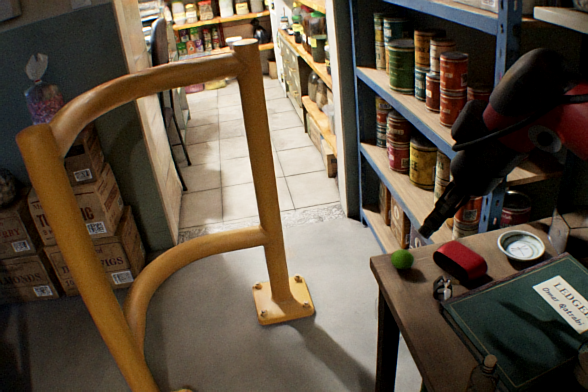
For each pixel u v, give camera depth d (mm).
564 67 445
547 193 1080
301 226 2332
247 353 1641
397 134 1679
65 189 892
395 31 1573
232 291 1956
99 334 1786
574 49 858
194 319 1825
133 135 1958
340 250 2123
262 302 1829
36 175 842
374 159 1885
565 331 604
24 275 1922
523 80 467
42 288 1973
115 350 1123
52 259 1900
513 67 490
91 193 1776
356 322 1716
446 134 1179
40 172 840
